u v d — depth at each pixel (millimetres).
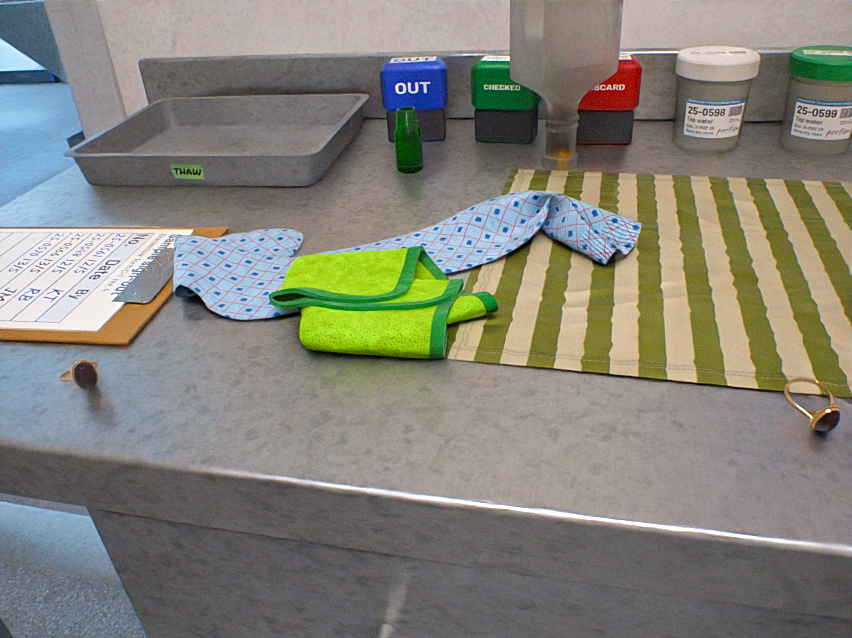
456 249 442
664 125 632
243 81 714
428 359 347
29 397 341
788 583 249
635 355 336
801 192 486
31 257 470
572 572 272
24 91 5123
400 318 348
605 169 548
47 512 1498
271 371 347
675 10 605
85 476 312
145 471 299
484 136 618
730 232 440
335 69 686
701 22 606
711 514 253
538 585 293
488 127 612
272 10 686
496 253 429
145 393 338
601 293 387
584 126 590
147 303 408
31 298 420
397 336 342
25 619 1274
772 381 313
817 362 322
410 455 290
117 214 536
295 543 316
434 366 342
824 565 241
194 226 506
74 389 345
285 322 385
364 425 308
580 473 275
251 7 689
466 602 311
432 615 322
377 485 277
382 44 680
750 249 419
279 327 381
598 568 267
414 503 272
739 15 596
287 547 319
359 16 670
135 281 428
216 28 708
